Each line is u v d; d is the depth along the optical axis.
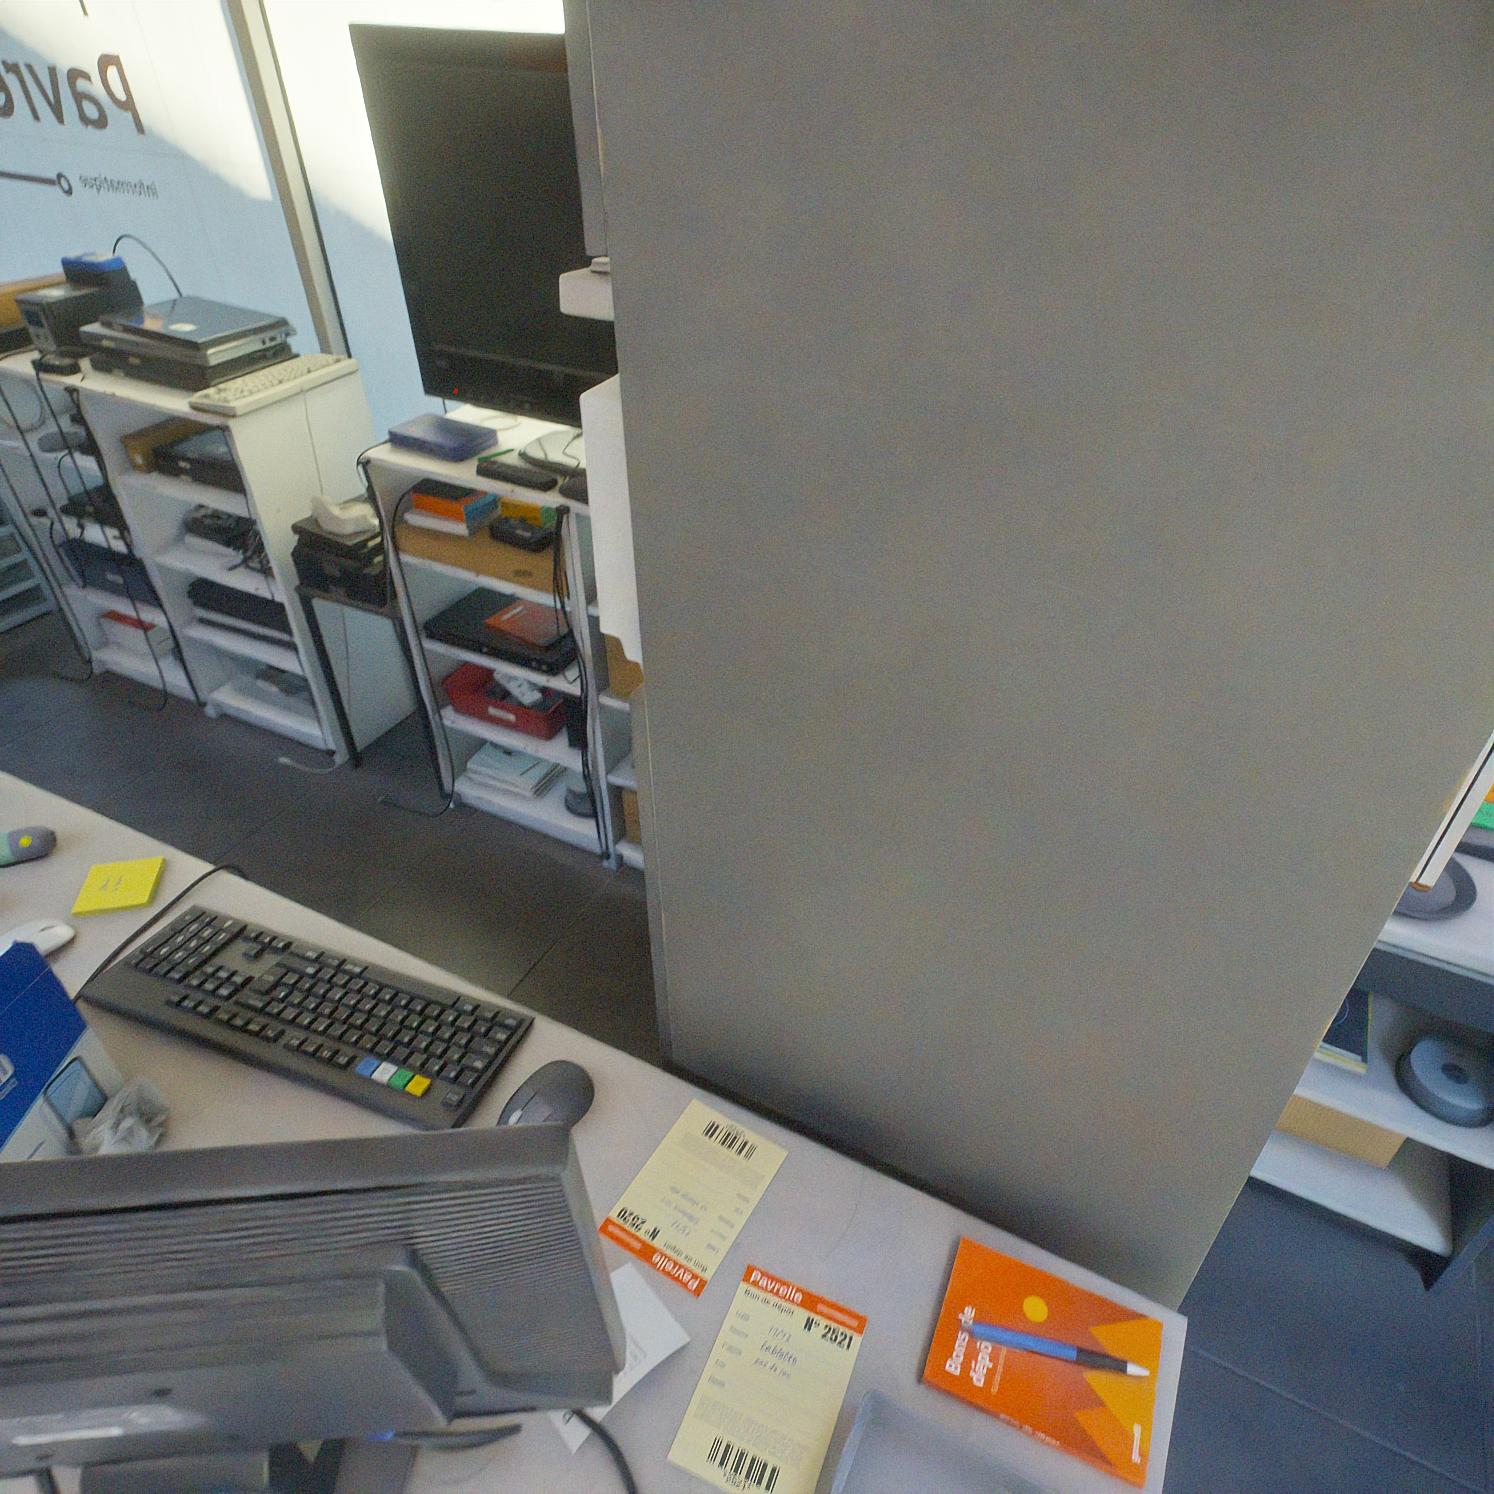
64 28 2.440
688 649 0.721
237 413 2.227
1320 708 0.536
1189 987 0.679
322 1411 0.561
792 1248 0.862
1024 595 0.578
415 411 2.657
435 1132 0.482
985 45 0.446
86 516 2.820
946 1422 0.763
